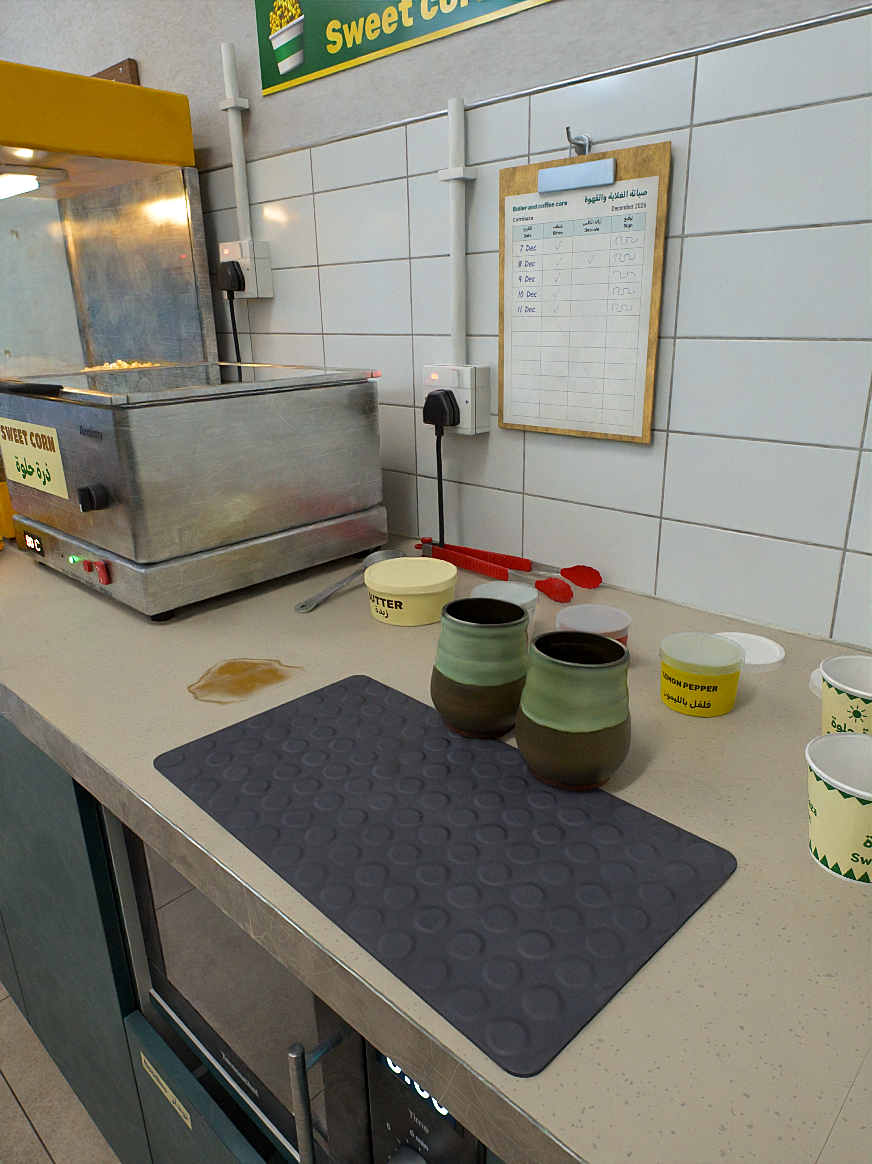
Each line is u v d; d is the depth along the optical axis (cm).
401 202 105.2
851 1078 35.8
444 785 57.9
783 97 71.2
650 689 72.0
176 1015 84.8
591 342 89.6
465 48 93.1
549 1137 33.7
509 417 100.5
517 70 89.2
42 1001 119.2
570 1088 35.6
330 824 53.8
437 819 54.0
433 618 87.7
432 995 40.3
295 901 47.2
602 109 83.0
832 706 58.6
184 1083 81.5
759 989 40.5
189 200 128.0
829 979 41.0
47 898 99.5
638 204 81.7
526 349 96.0
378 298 112.7
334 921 45.4
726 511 85.0
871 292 70.4
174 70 132.6
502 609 66.7
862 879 47.2
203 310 133.7
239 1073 75.9
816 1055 36.9
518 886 47.7
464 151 96.2
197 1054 83.6
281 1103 70.6
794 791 56.6
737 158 75.1
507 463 104.3
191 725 67.6
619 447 92.0
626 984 41.0
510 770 59.5
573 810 54.7
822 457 76.8
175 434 84.7
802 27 68.7
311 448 98.4
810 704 68.7
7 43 170.7
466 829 52.9
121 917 86.3
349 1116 61.2
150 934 83.7
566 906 46.0
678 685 66.9
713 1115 34.3
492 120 92.4
